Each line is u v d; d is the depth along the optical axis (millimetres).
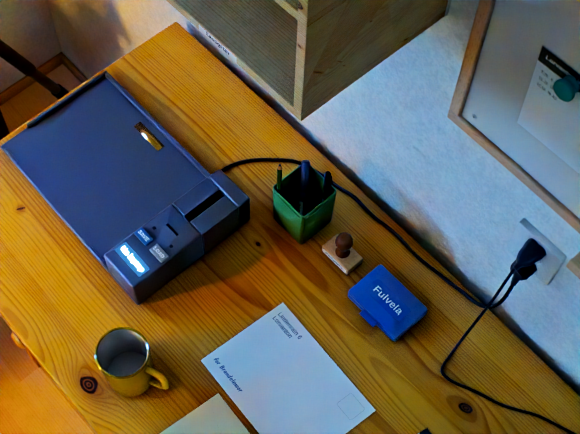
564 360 1443
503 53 1087
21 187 1598
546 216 1246
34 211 1575
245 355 1454
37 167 1604
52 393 2182
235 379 1434
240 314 1490
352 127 1535
